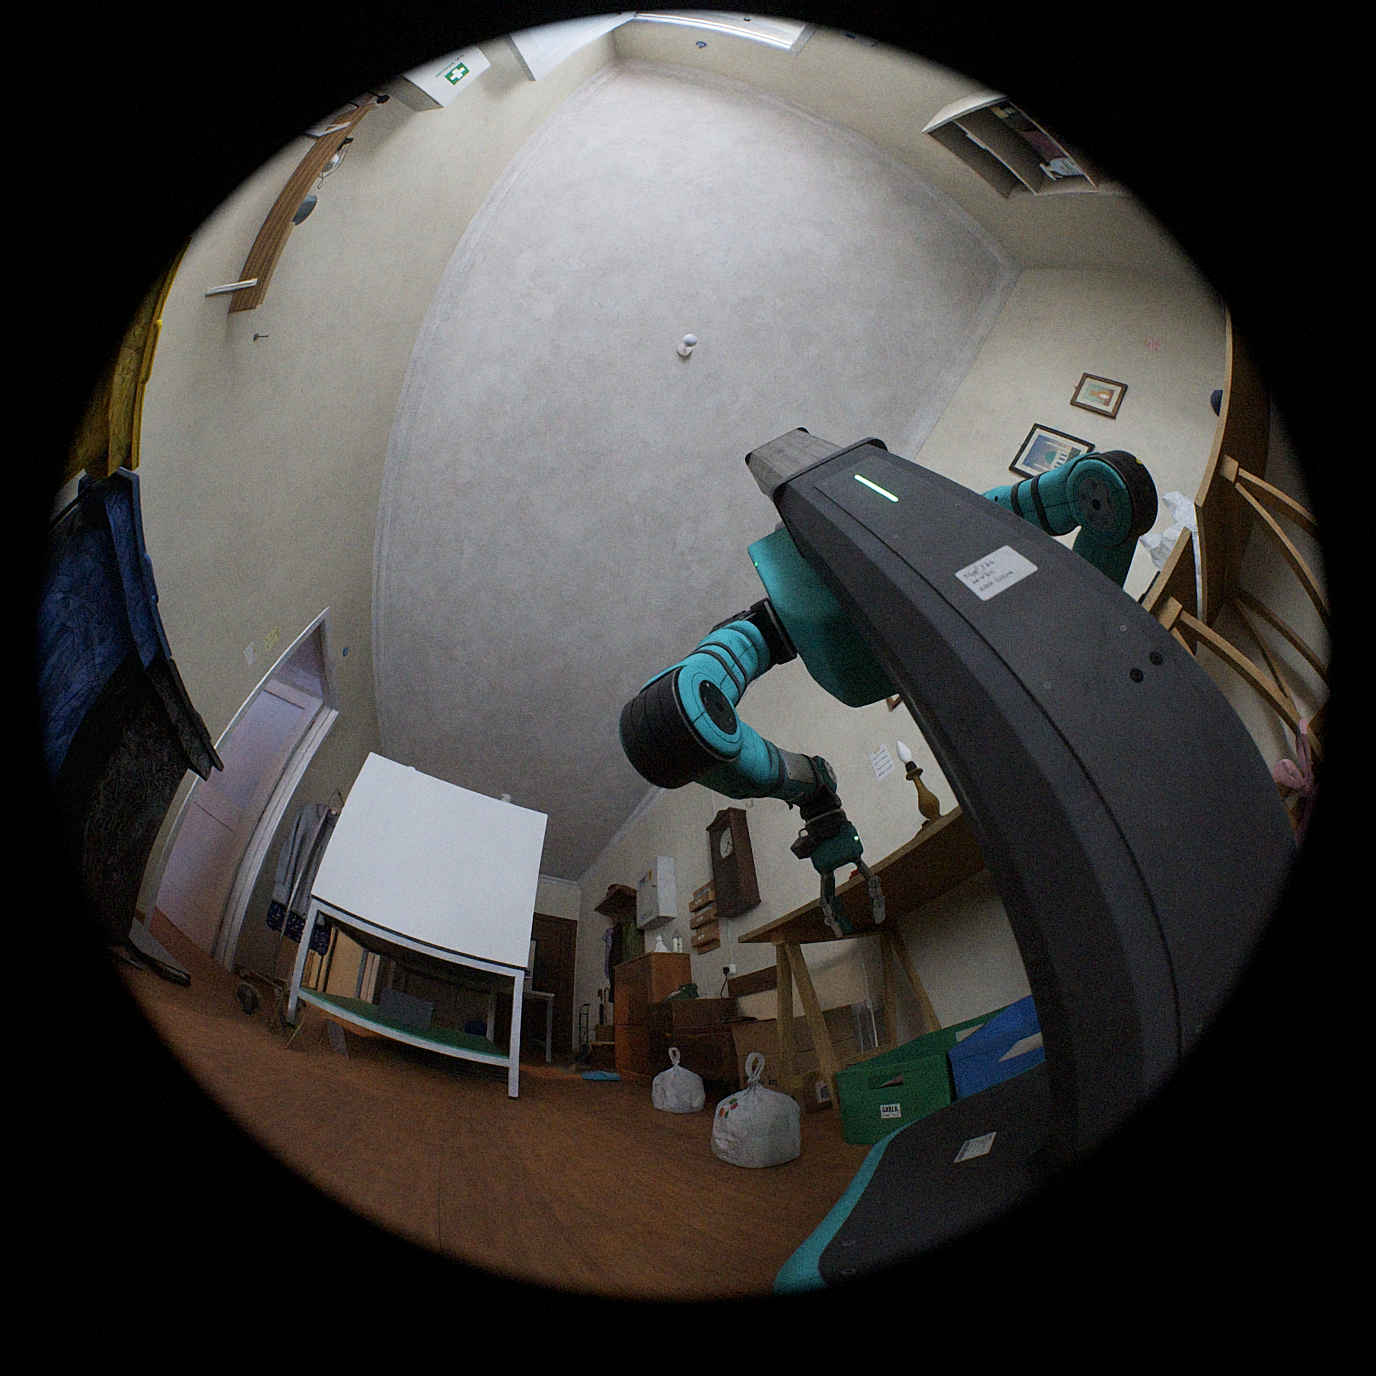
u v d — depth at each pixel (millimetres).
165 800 330
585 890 5404
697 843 2986
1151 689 91
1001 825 129
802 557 539
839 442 2079
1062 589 152
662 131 773
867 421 1989
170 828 500
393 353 1309
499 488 2144
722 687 408
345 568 1869
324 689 2102
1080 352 842
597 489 2213
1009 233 794
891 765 1634
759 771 389
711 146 867
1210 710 61
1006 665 154
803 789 490
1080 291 682
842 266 1387
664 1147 526
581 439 2021
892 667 257
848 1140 384
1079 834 89
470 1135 386
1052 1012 67
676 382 1858
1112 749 95
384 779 1735
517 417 1897
